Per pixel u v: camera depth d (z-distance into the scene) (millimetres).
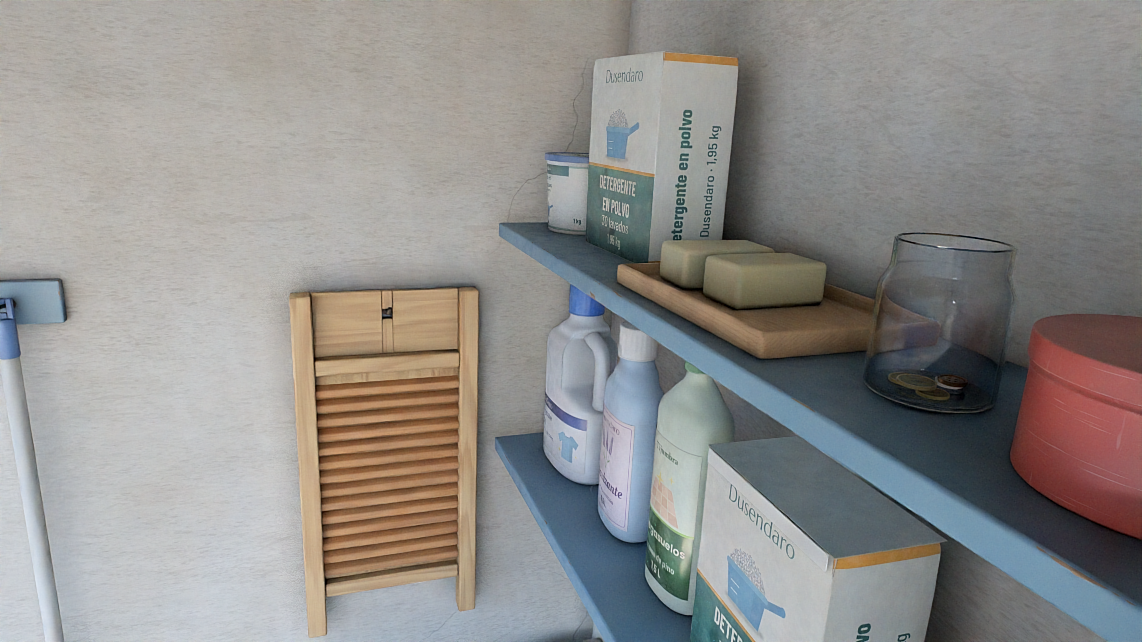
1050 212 535
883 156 685
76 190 1000
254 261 1097
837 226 749
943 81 618
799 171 802
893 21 666
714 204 856
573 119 1198
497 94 1149
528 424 1318
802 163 796
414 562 1268
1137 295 481
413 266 1177
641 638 783
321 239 1120
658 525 832
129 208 1026
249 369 1136
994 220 578
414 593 1333
